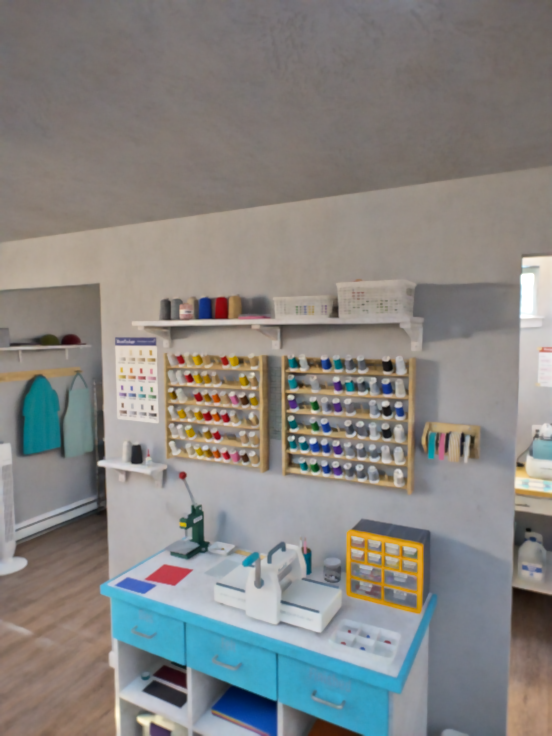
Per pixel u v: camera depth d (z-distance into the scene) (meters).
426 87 1.116
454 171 1.708
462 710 1.919
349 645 1.607
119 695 2.050
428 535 1.871
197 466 2.437
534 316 3.560
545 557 3.185
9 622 3.246
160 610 1.859
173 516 2.532
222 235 2.275
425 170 1.696
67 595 3.574
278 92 1.135
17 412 4.436
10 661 2.861
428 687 1.975
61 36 0.916
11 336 4.363
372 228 1.950
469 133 1.378
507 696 1.866
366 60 1.003
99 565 4.030
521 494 3.095
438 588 1.929
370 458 1.975
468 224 1.786
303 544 2.193
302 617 1.681
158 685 2.086
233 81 1.084
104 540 4.513
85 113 1.239
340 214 2.007
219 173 1.717
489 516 1.823
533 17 0.867
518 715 2.441
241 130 1.349
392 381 1.956
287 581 1.876
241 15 0.858
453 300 1.829
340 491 2.092
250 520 2.314
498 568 1.822
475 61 1.009
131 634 1.961
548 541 3.649
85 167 1.646
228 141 1.427
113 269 2.604
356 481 2.006
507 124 1.319
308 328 2.108
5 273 3.019
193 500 2.313
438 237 1.837
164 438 2.523
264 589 1.714
